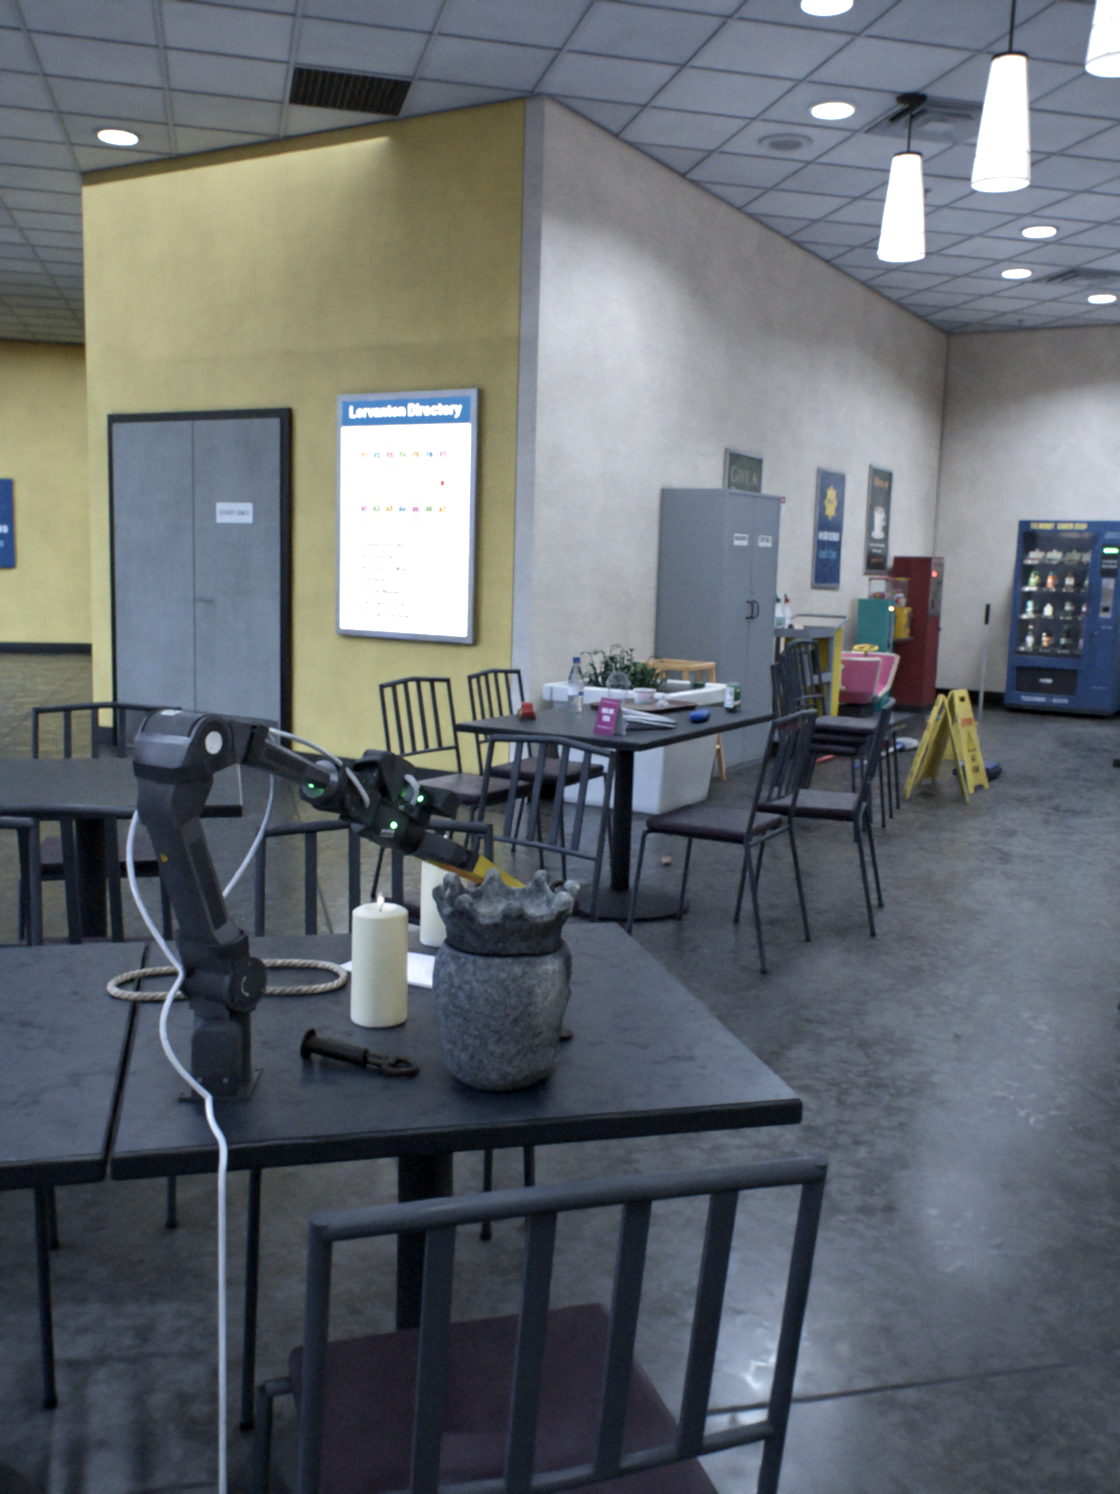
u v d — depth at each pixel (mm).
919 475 13176
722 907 5274
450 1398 1425
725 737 8552
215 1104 1477
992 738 10840
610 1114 1486
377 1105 1487
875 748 4855
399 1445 1348
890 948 4780
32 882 2443
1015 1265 2629
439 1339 1070
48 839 4034
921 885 5743
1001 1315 2452
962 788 7897
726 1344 2333
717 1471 2009
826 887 5655
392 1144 1424
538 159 6941
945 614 13849
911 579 12448
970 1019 4053
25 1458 1994
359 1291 2464
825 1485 1986
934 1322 2422
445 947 1535
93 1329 2323
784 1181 1127
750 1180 1112
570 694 5338
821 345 10566
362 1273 2525
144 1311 2381
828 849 6412
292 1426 2056
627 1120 1488
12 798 3193
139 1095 1495
